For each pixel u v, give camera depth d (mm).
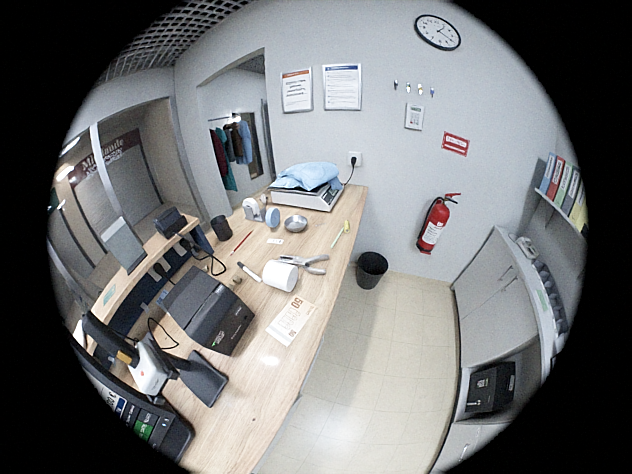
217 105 1608
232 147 1842
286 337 337
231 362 270
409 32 253
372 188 1063
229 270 507
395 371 794
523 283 344
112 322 156
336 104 766
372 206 1153
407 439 292
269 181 3570
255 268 517
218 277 481
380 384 735
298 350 312
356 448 326
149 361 89
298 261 513
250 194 3072
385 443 317
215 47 509
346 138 904
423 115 603
